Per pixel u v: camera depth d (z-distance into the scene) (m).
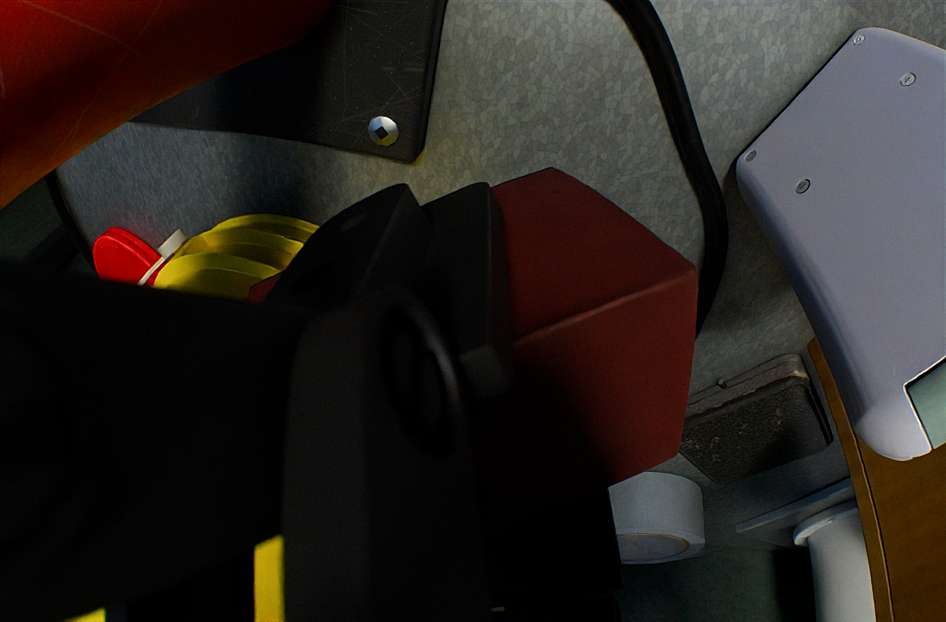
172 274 0.170
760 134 0.111
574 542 0.075
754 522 0.314
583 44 0.108
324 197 0.171
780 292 0.152
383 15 0.102
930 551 0.068
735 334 0.175
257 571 0.107
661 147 0.126
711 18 0.090
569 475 0.073
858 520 0.244
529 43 0.111
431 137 0.142
